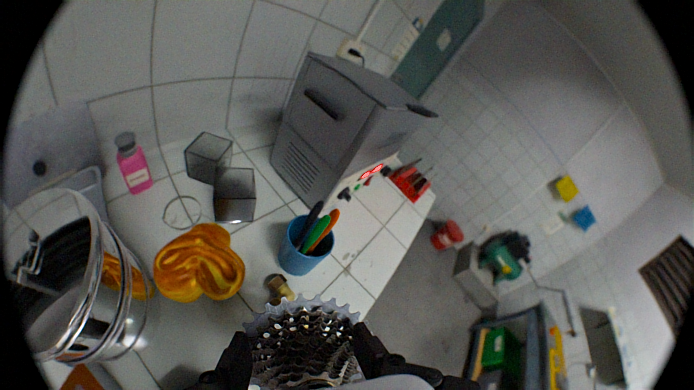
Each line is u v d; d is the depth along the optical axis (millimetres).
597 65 629
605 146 864
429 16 650
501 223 1846
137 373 112
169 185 305
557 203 1380
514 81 1243
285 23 343
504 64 1224
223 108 421
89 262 64
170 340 173
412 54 904
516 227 1750
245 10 252
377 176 654
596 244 1128
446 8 674
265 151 504
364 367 100
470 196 1963
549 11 679
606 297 716
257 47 352
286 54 429
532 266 1743
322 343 110
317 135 349
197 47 247
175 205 293
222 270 249
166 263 202
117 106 186
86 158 162
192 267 221
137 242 216
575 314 938
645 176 577
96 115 154
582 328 778
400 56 813
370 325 1177
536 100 1189
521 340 1302
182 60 243
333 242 314
